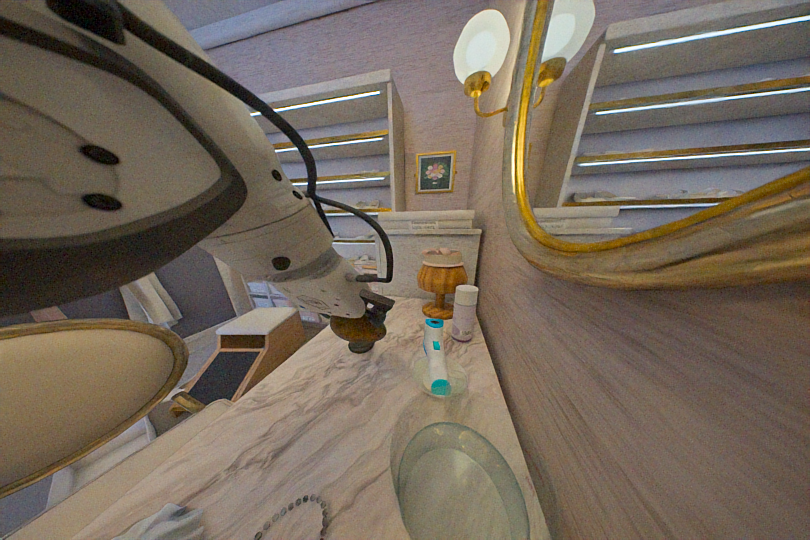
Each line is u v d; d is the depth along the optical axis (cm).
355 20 110.9
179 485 20.5
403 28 107.6
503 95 52.2
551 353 21.9
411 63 112.3
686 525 9.5
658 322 11.4
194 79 7.6
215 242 11.2
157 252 6.1
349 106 111.5
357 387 33.0
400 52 111.6
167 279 115.9
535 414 24.5
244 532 17.3
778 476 7.1
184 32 7.7
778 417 7.2
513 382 32.1
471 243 64.4
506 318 37.7
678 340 10.4
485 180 70.2
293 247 13.3
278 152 126.5
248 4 112.6
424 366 36.5
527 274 29.6
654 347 11.5
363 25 110.9
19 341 32.3
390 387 32.9
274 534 17.2
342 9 109.4
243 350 104.3
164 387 46.6
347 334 26.3
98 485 36.9
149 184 5.5
